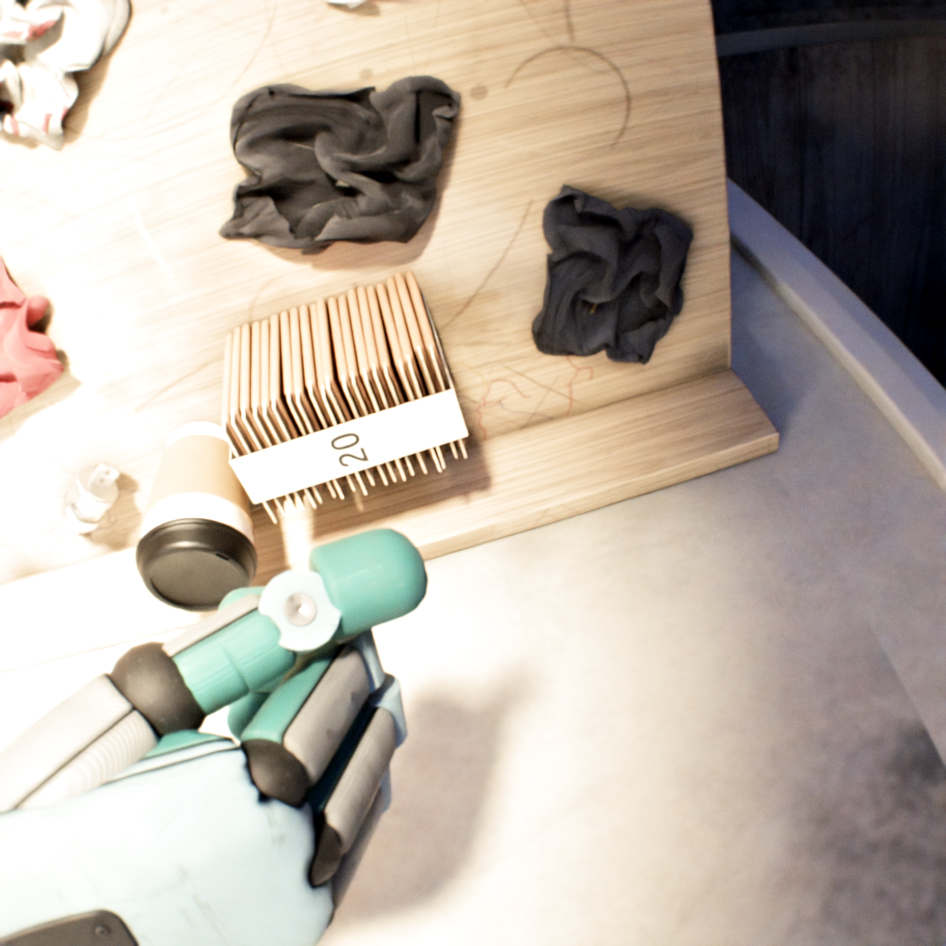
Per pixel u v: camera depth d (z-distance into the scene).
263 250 0.409
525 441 0.517
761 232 0.644
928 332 1.742
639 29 0.365
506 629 0.440
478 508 0.484
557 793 0.364
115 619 0.479
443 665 0.431
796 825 0.321
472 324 0.466
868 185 1.440
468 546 0.483
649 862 0.328
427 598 0.467
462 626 0.447
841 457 0.471
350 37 0.345
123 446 0.471
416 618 0.458
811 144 1.362
